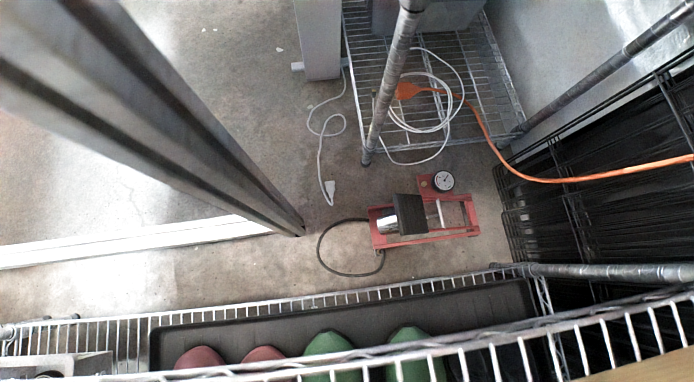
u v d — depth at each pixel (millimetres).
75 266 720
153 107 120
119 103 101
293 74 904
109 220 759
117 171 802
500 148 805
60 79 83
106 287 706
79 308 688
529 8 680
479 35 916
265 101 873
